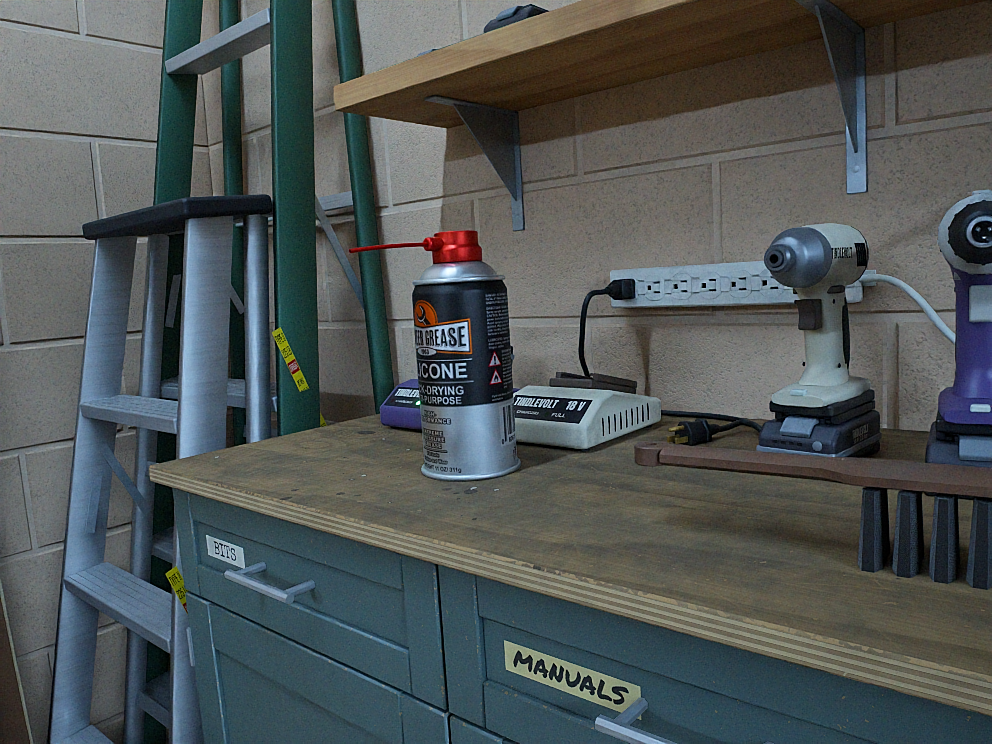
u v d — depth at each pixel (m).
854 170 0.821
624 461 0.764
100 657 1.544
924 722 0.370
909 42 0.773
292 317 1.185
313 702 0.754
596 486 0.680
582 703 0.522
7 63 1.380
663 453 0.539
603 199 1.040
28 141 1.413
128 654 1.445
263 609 0.783
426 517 0.619
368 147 1.315
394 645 0.647
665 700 0.477
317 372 1.216
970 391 0.601
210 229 1.114
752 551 0.501
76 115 1.478
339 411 1.496
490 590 0.559
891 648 0.363
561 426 0.819
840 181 0.837
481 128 1.068
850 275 0.698
